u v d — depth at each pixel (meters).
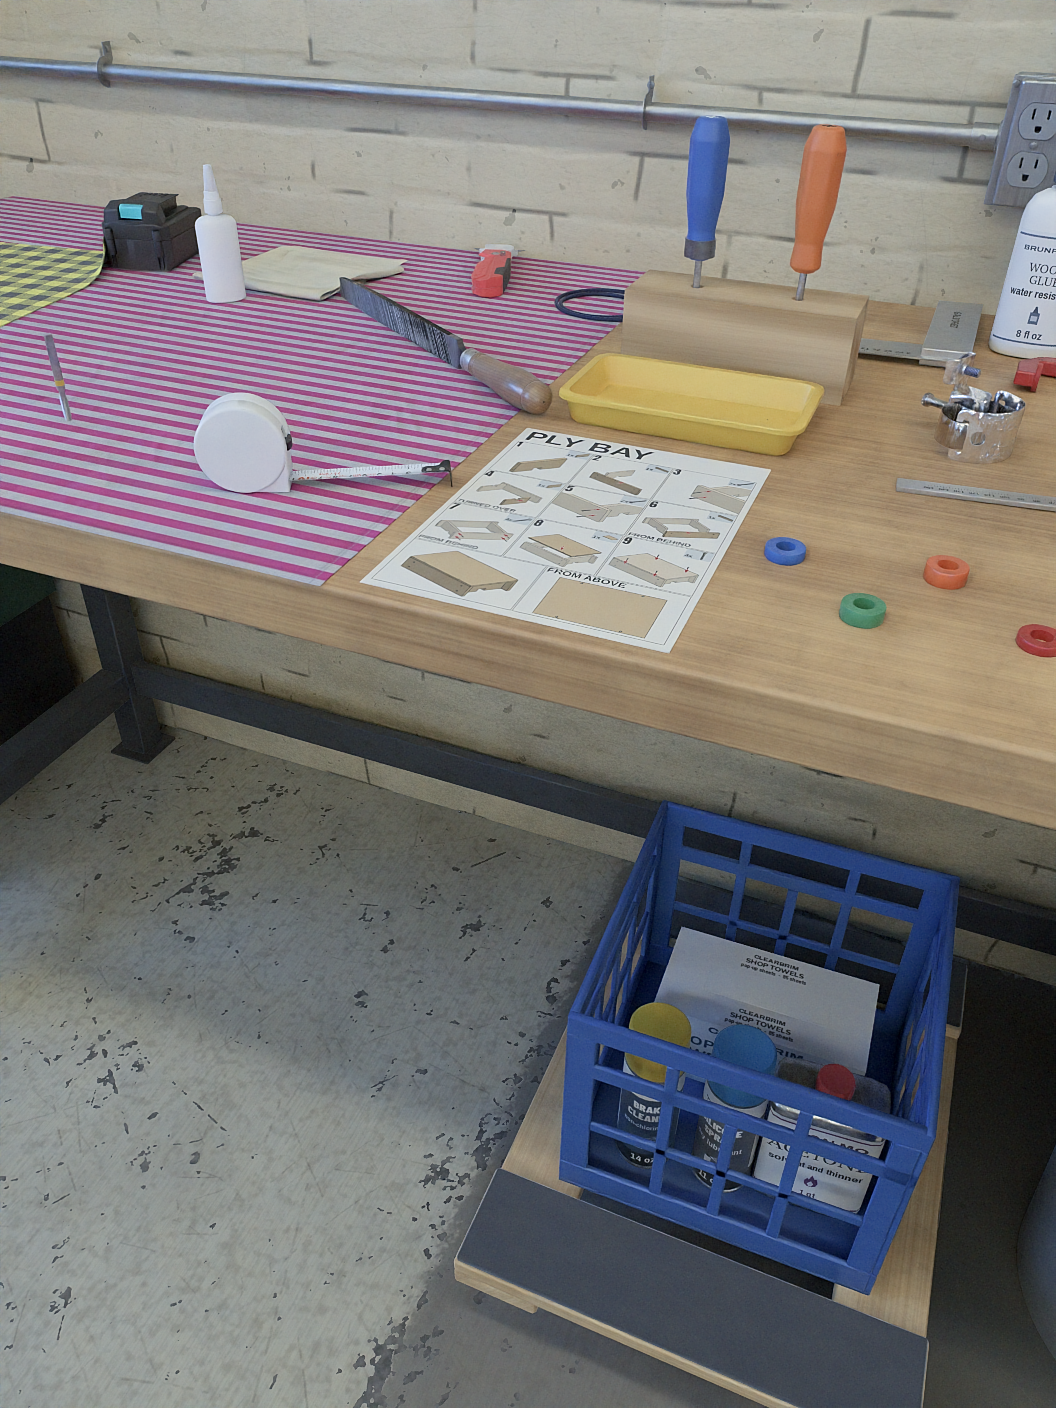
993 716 0.538
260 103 1.271
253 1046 1.432
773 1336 1.016
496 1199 1.120
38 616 1.840
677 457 0.789
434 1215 1.250
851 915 1.607
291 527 0.691
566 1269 1.063
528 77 1.142
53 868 1.693
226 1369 1.115
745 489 0.747
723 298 0.878
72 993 1.498
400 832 1.770
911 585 0.643
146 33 1.278
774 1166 1.110
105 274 1.162
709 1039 1.211
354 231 1.314
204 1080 1.390
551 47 1.117
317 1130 1.335
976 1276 1.202
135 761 1.908
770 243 1.139
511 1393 1.101
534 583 0.638
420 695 1.701
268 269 1.171
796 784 1.514
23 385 0.889
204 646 1.834
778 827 1.569
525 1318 1.160
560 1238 1.088
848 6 1.001
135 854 1.720
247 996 1.498
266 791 1.848
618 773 1.631
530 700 1.618
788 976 1.248
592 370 0.873
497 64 1.146
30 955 1.552
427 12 1.145
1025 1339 1.149
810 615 0.614
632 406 0.805
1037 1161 1.315
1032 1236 1.169
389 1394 1.098
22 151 1.434
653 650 0.582
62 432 0.811
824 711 0.548
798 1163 0.995
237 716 1.780
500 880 1.685
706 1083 1.089
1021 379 0.901
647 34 1.077
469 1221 1.245
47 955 1.552
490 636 0.606
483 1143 1.324
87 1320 1.152
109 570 0.698
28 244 1.261
